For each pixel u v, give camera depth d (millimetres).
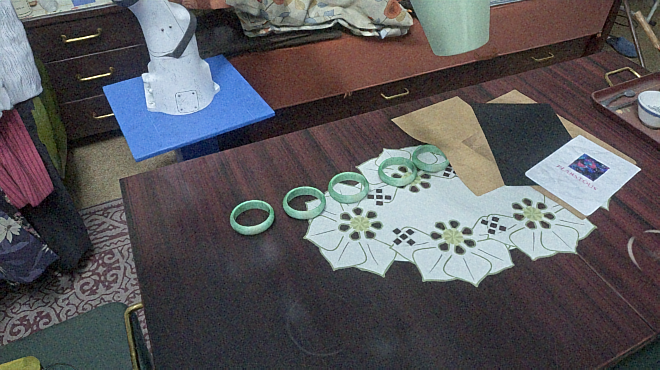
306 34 1496
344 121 926
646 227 730
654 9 2672
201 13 1424
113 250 1422
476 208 756
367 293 637
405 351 576
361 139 885
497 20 1817
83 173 1684
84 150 1779
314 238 706
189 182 792
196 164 827
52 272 1357
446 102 979
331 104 1783
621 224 734
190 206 752
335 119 1841
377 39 1628
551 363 565
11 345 758
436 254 686
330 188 762
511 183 795
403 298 632
